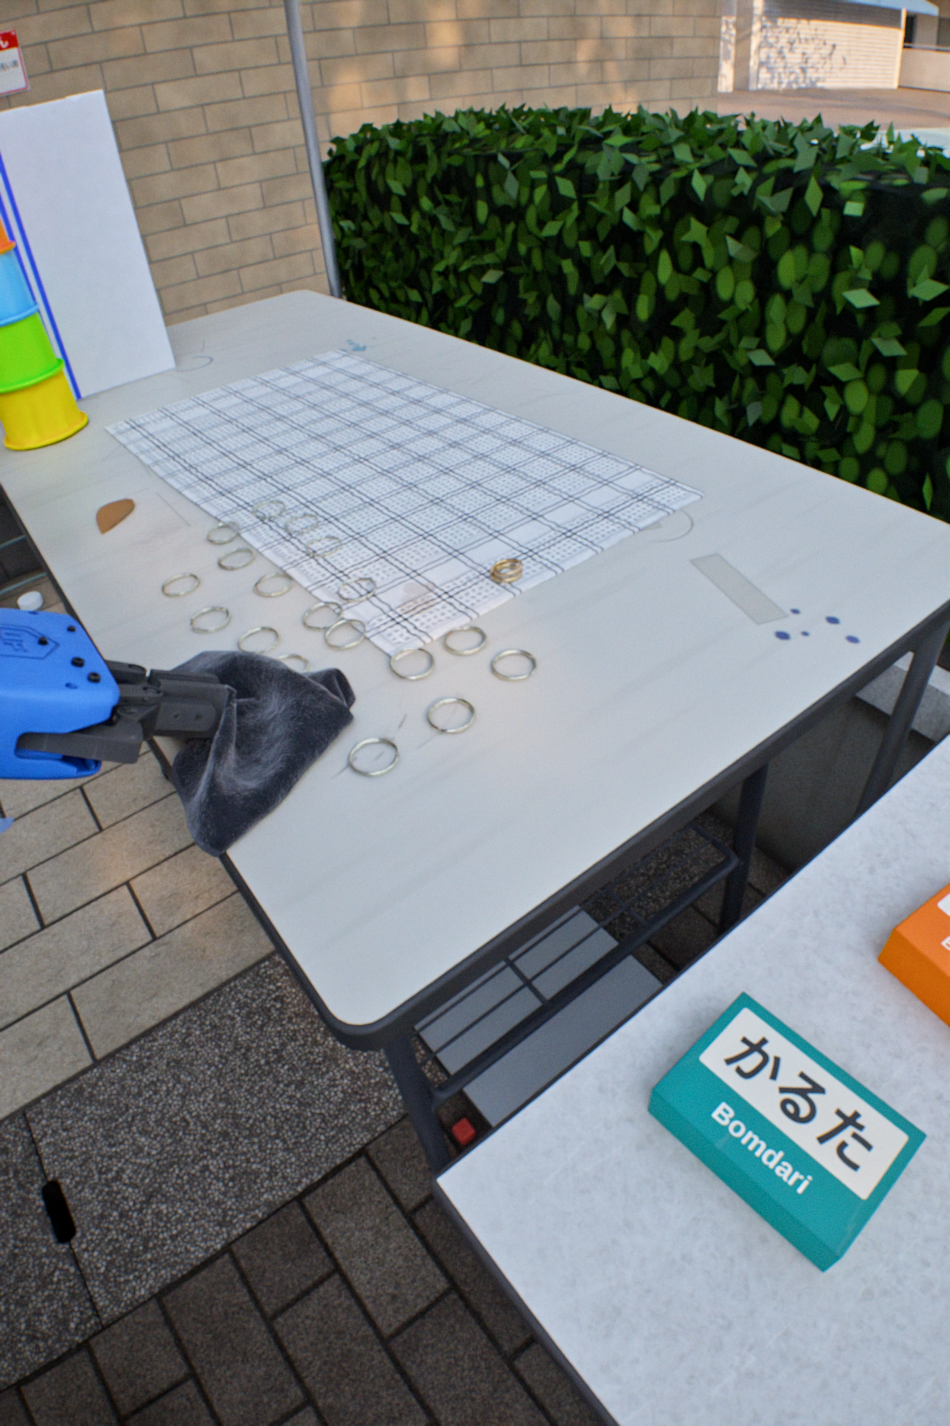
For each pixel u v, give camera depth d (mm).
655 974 1142
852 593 550
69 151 823
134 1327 834
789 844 1224
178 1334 830
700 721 465
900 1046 353
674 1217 308
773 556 591
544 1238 306
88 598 613
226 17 1715
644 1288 290
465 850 406
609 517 645
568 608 559
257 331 1133
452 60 2106
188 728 425
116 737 362
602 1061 360
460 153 1194
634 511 650
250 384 950
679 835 955
